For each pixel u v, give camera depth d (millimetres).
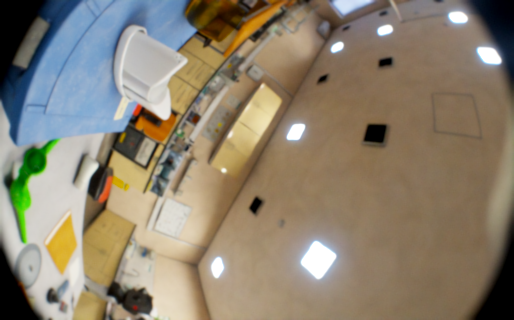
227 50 1120
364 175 1341
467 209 303
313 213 1647
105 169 1074
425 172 777
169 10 116
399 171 1019
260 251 1956
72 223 233
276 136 3327
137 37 89
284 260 1576
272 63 3225
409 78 1126
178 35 199
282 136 3119
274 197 2362
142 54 103
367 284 757
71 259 196
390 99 1350
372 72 1755
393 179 1046
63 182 177
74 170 226
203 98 2660
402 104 1178
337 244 1212
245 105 2969
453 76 498
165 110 200
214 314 1758
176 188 2763
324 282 1065
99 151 1330
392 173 1078
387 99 1391
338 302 831
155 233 2638
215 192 3146
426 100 883
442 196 563
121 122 214
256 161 3460
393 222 878
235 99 3008
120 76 114
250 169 3425
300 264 1389
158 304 1449
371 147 1397
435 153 722
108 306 587
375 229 989
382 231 925
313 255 1310
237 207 3117
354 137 1658
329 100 2407
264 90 2920
